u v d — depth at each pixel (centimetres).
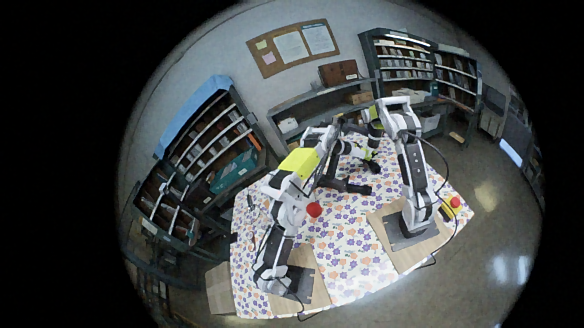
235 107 92.1
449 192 40.7
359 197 53.0
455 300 54.3
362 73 117.5
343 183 43.4
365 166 62.0
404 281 88.2
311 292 34.6
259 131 128.3
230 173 102.7
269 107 120.0
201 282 133.6
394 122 24.7
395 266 33.2
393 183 51.9
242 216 67.5
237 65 66.3
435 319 52.8
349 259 40.2
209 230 170.9
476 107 72.4
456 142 154.8
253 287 41.0
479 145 132.3
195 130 87.0
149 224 37.0
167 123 56.4
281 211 27.6
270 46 63.7
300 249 45.5
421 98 105.6
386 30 46.1
